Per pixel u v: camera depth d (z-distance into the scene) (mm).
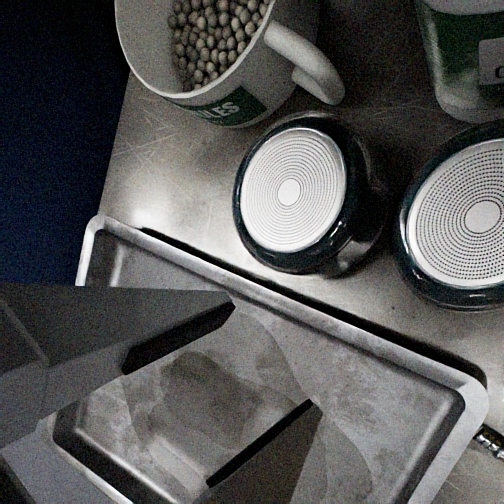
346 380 322
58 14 496
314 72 247
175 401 407
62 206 513
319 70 245
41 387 73
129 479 443
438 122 273
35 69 456
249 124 327
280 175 250
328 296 322
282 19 254
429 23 180
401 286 297
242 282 320
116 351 84
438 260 218
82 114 508
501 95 220
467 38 177
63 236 533
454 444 267
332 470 339
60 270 561
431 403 295
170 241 385
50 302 77
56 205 506
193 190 365
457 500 302
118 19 290
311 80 288
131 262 405
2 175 445
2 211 460
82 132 510
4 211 461
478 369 282
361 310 312
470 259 212
